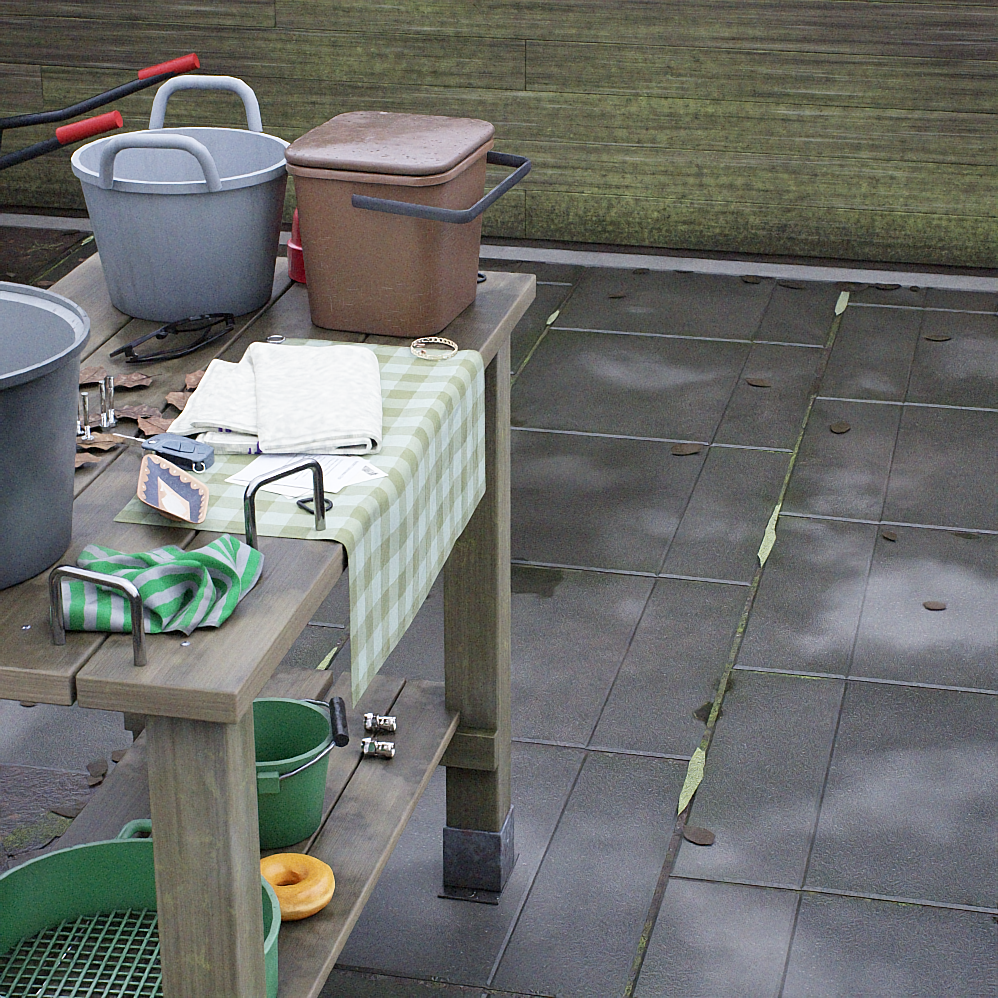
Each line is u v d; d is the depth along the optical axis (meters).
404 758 2.843
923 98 5.289
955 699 3.535
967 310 5.218
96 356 2.556
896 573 3.949
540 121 5.509
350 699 2.983
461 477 2.508
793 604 3.839
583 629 3.757
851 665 3.638
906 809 3.240
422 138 2.612
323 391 2.360
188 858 1.952
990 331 5.087
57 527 2.043
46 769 3.350
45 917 2.501
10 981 2.420
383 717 2.901
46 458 1.993
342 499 2.186
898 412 4.640
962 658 3.659
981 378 4.818
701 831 3.181
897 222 5.409
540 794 3.281
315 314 2.636
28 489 1.985
